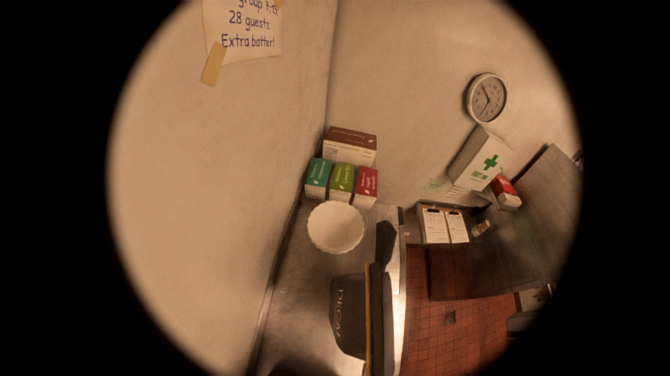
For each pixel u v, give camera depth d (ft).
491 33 0.701
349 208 1.328
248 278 0.625
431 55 1.247
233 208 0.520
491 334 2.291
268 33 0.385
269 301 0.868
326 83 1.696
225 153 0.429
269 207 0.908
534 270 1.033
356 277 0.534
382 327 0.273
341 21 1.125
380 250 2.085
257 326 0.615
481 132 1.639
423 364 2.163
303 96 1.084
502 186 1.936
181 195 0.248
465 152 2.045
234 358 0.284
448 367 1.801
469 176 2.101
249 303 0.591
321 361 0.562
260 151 0.688
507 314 2.723
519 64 0.769
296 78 0.844
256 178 0.697
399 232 2.404
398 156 2.571
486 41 0.812
